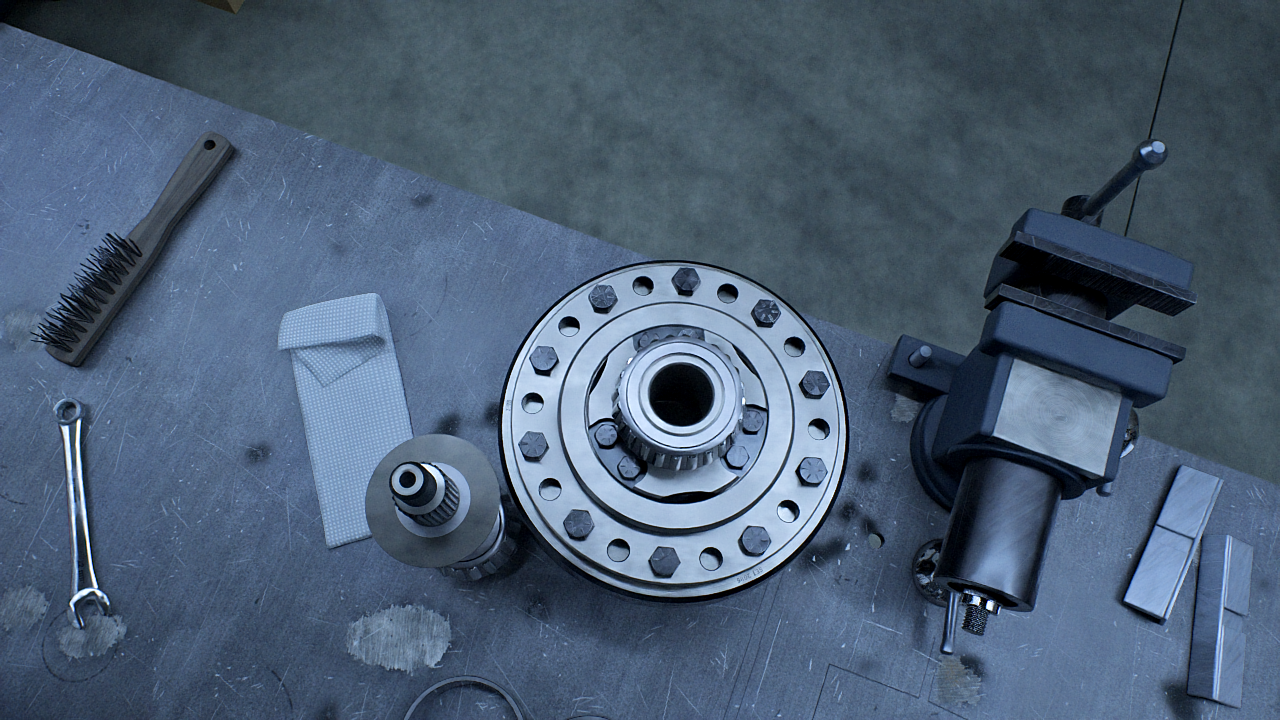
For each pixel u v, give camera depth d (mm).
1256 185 1751
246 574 626
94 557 627
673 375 509
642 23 1832
